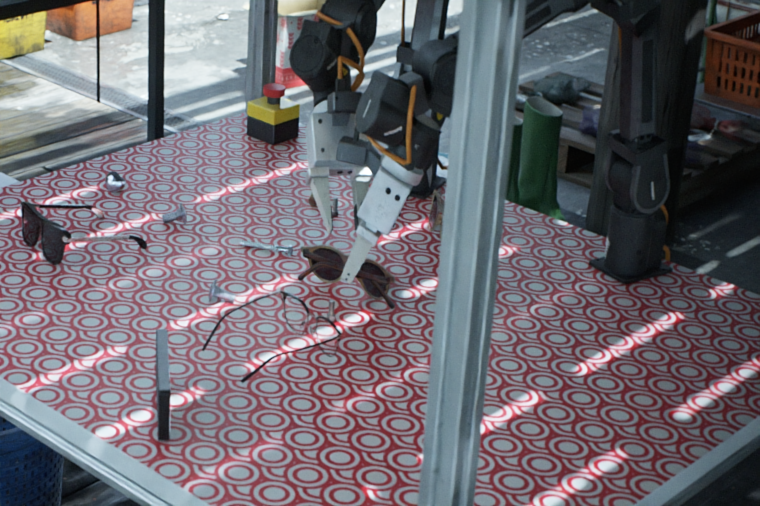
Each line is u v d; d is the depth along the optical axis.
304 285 2.256
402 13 2.535
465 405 1.446
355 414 1.936
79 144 5.478
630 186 2.259
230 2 7.153
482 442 1.890
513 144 4.664
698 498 3.628
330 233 2.424
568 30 6.981
